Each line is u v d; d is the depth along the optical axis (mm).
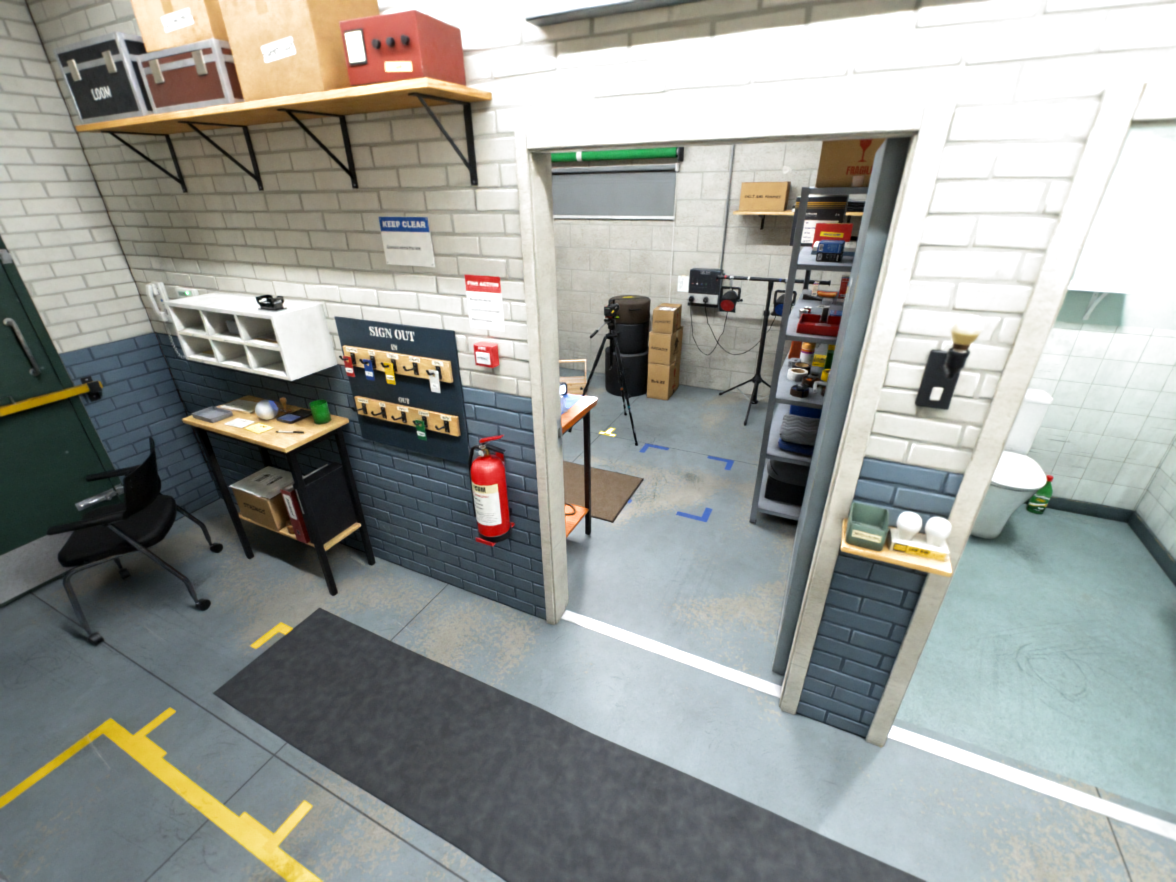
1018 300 1239
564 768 1909
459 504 2491
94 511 2636
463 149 1716
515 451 2184
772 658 2338
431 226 1900
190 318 2549
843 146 2316
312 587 2808
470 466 2186
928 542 1471
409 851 1682
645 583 2790
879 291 1357
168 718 2121
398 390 2328
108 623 2595
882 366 1417
